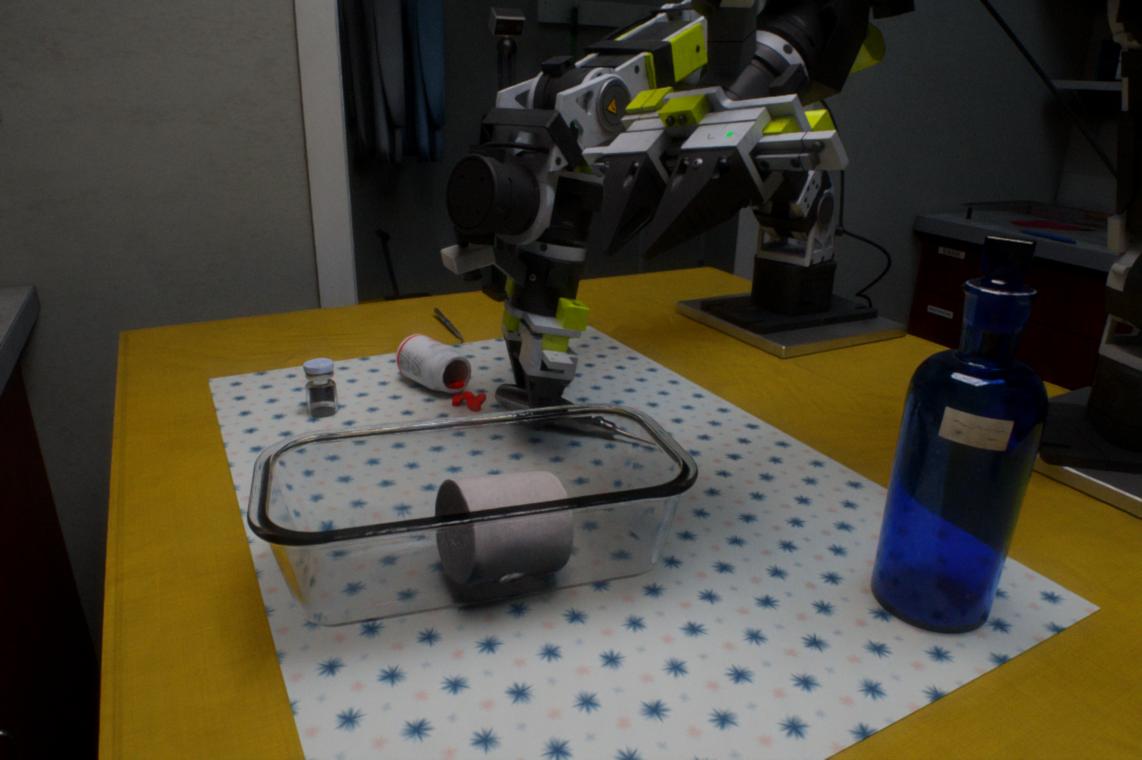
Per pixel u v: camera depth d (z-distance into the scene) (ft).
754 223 5.756
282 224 4.002
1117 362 2.116
